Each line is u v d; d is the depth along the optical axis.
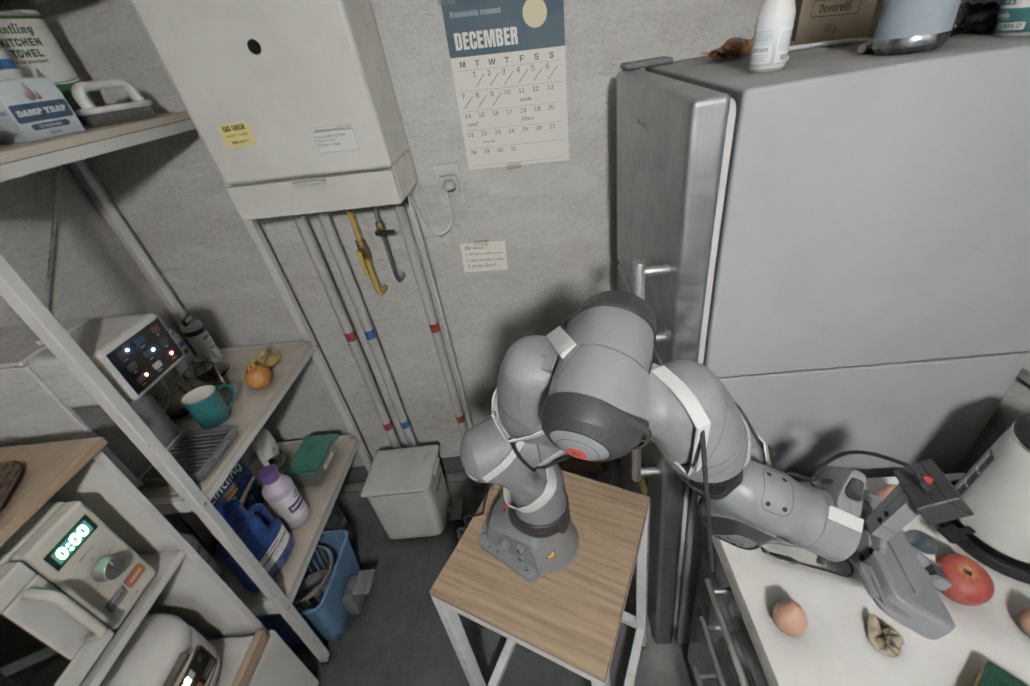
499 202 1.387
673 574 1.190
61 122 0.917
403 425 1.797
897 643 0.645
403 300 1.578
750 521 0.640
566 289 1.558
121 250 1.390
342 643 1.559
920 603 0.571
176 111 1.252
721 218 0.673
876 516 0.631
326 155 1.092
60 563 0.790
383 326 1.638
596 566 0.942
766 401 0.857
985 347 0.789
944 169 0.625
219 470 1.128
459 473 2.086
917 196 0.645
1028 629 0.642
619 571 0.928
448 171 1.328
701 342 0.793
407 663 1.484
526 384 0.559
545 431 0.498
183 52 0.981
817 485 0.641
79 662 0.806
